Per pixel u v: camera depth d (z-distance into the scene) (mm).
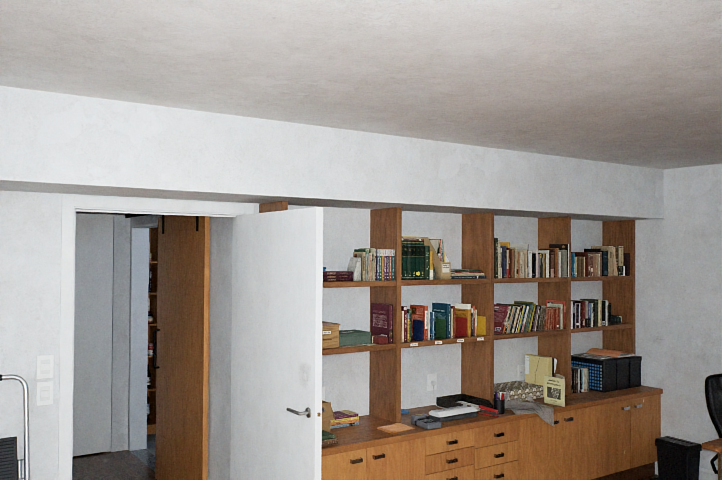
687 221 5700
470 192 4632
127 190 3531
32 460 3644
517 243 5706
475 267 5225
